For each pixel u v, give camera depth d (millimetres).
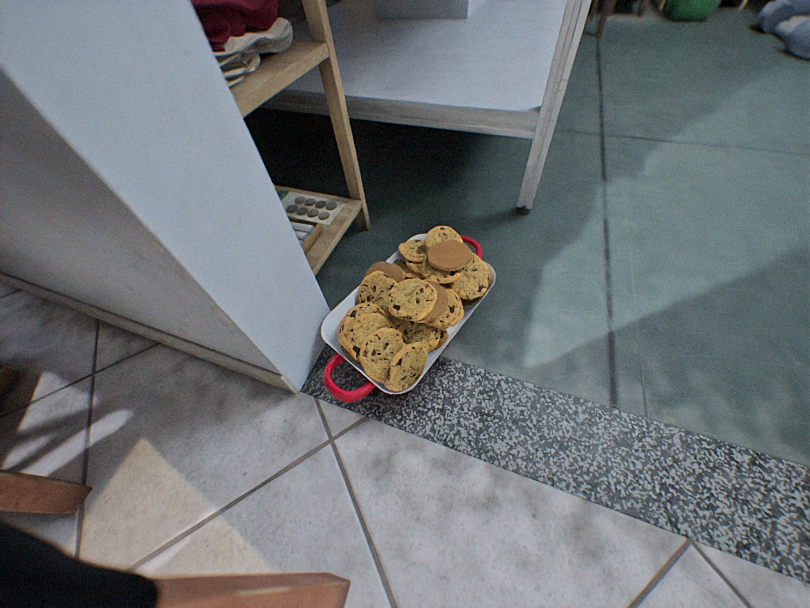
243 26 407
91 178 228
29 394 574
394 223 802
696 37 1492
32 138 215
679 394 500
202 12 356
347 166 656
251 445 494
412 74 776
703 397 494
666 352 544
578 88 1228
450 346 578
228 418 523
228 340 443
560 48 525
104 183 227
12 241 448
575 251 702
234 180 325
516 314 611
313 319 535
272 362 454
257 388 552
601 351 553
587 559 387
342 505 438
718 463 438
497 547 400
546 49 824
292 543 416
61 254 410
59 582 121
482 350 569
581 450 459
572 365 540
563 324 591
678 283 631
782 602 354
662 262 667
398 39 966
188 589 199
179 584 203
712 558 380
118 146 226
